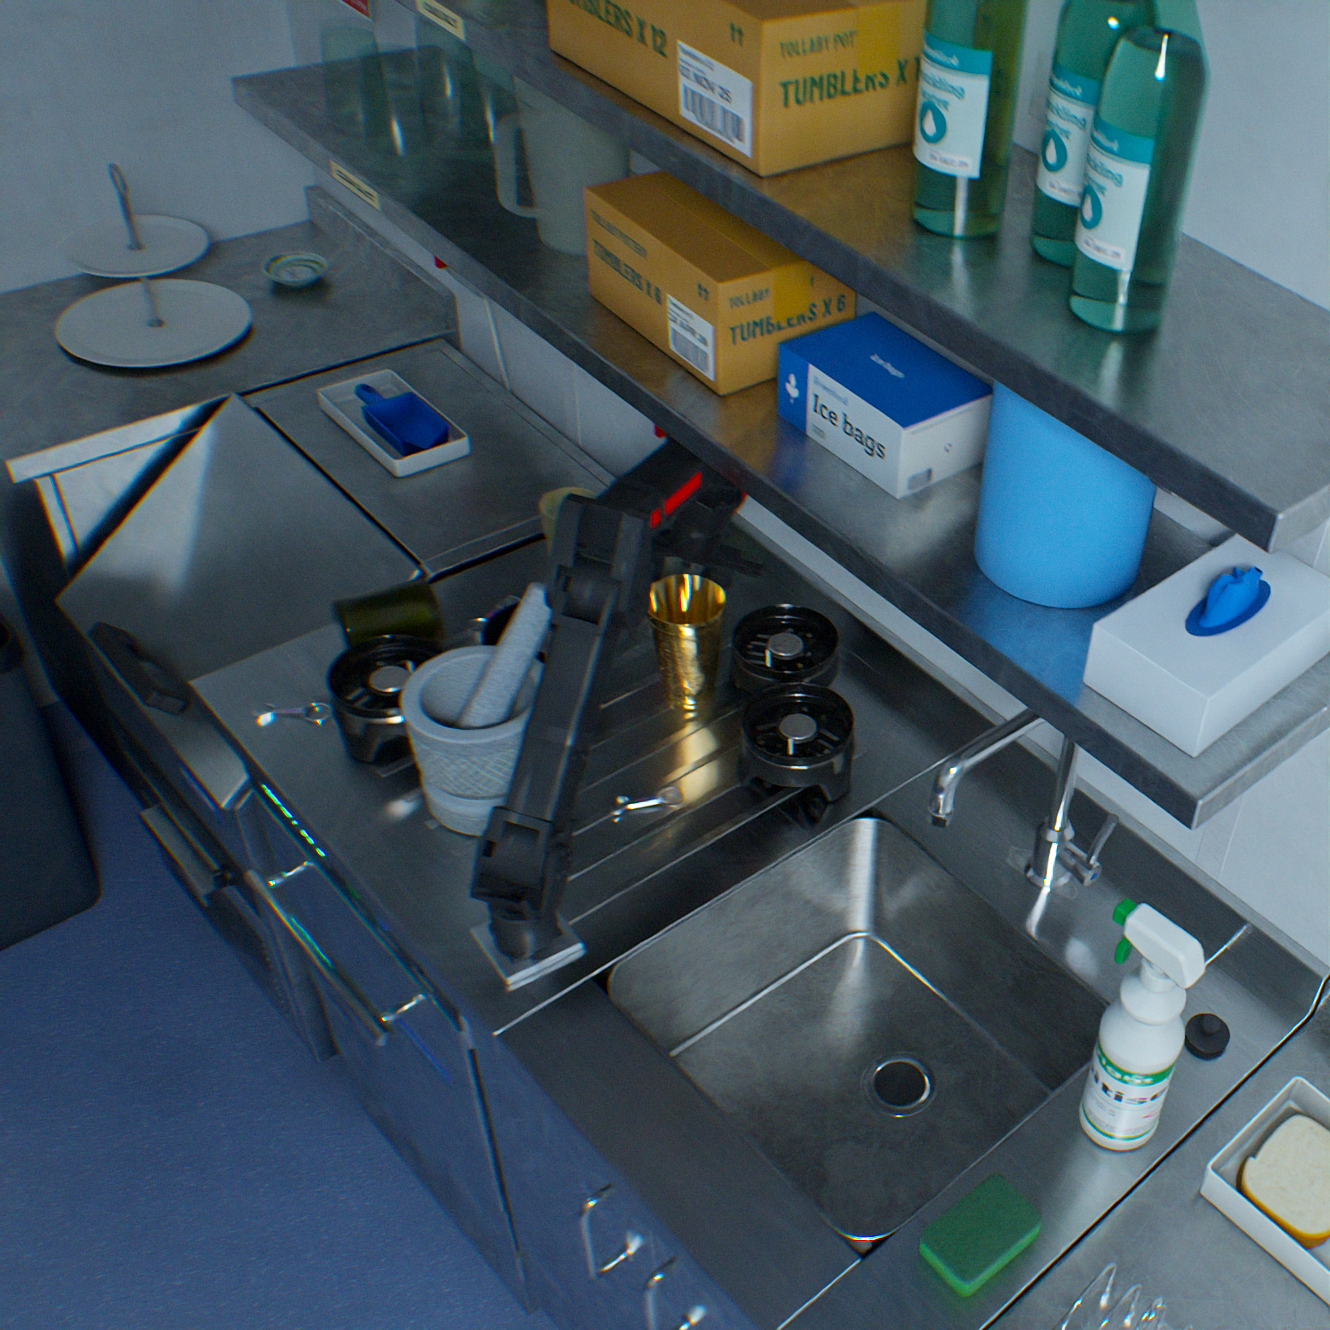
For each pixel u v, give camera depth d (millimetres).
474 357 2335
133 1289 1990
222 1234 2071
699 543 1710
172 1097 2208
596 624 1427
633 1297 1585
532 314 1559
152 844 2542
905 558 1341
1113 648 1214
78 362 2081
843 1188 1583
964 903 1674
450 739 1485
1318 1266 1342
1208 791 1186
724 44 1205
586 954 1500
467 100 1898
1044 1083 1723
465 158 1776
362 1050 2021
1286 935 1609
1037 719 1453
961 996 1768
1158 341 1149
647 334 1533
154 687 1856
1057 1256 1349
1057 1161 1422
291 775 1600
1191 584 1280
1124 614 1232
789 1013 1736
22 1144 2107
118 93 2164
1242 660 1215
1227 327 1187
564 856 1439
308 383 2141
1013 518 1280
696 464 1558
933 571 1334
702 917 1573
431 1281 2081
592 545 1447
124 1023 2283
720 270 1425
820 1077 1679
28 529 2110
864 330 1475
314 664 1729
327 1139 2208
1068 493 1247
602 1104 1379
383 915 1506
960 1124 1667
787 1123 1629
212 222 2372
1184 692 1184
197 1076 2242
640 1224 1445
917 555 1347
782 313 1483
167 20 2162
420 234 1657
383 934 1643
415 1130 2008
